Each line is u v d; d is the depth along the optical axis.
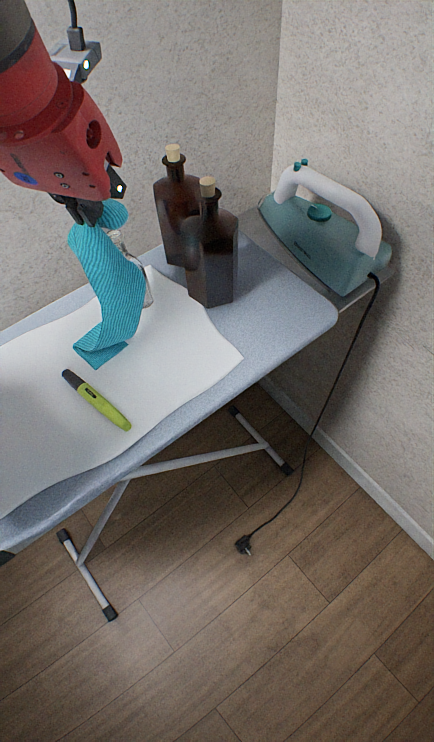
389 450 1.110
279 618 1.156
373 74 0.545
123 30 0.474
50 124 0.249
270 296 0.653
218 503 1.340
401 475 1.133
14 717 1.000
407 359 0.848
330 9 0.527
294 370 1.297
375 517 1.308
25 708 1.016
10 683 1.051
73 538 1.282
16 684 1.050
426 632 1.120
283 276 0.677
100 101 0.525
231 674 1.078
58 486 0.492
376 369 0.954
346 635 1.126
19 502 0.480
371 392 1.024
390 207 0.667
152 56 0.524
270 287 0.664
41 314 0.640
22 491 0.487
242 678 1.072
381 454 1.158
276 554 1.253
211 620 1.155
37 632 1.131
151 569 1.233
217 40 0.564
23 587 1.199
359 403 1.099
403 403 0.944
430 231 0.631
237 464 1.411
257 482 1.376
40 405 0.551
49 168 0.296
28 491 0.487
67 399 0.556
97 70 0.492
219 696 1.047
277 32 0.614
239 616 1.161
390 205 0.665
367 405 1.073
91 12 0.434
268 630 1.139
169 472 1.398
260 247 0.717
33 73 0.215
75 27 0.274
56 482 0.493
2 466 0.505
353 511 1.320
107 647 1.114
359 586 1.197
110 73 0.506
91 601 1.182
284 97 0.701
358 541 1.269
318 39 0.575
